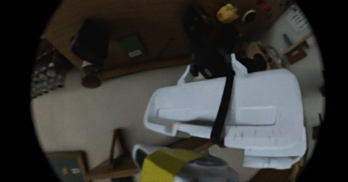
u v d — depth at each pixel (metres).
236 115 0.073
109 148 0.313
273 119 0.051
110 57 0.337
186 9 0.249
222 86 0.093
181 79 0.151
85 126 0.311
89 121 0.324
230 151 0.429
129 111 0.392
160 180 0.054
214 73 0.131
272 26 0.572
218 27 0.359
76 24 0.146
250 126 0.060
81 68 0.302
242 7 0.254
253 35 0.821
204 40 0.133
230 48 0.386
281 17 0.445
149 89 0.448
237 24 0.352
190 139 0.372
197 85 0.114
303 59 0.394
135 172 0.193
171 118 0.118
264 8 0.343
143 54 0.393
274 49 0.627
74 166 0.217
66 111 0.296
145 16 0.235
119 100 0.395
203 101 0.099
